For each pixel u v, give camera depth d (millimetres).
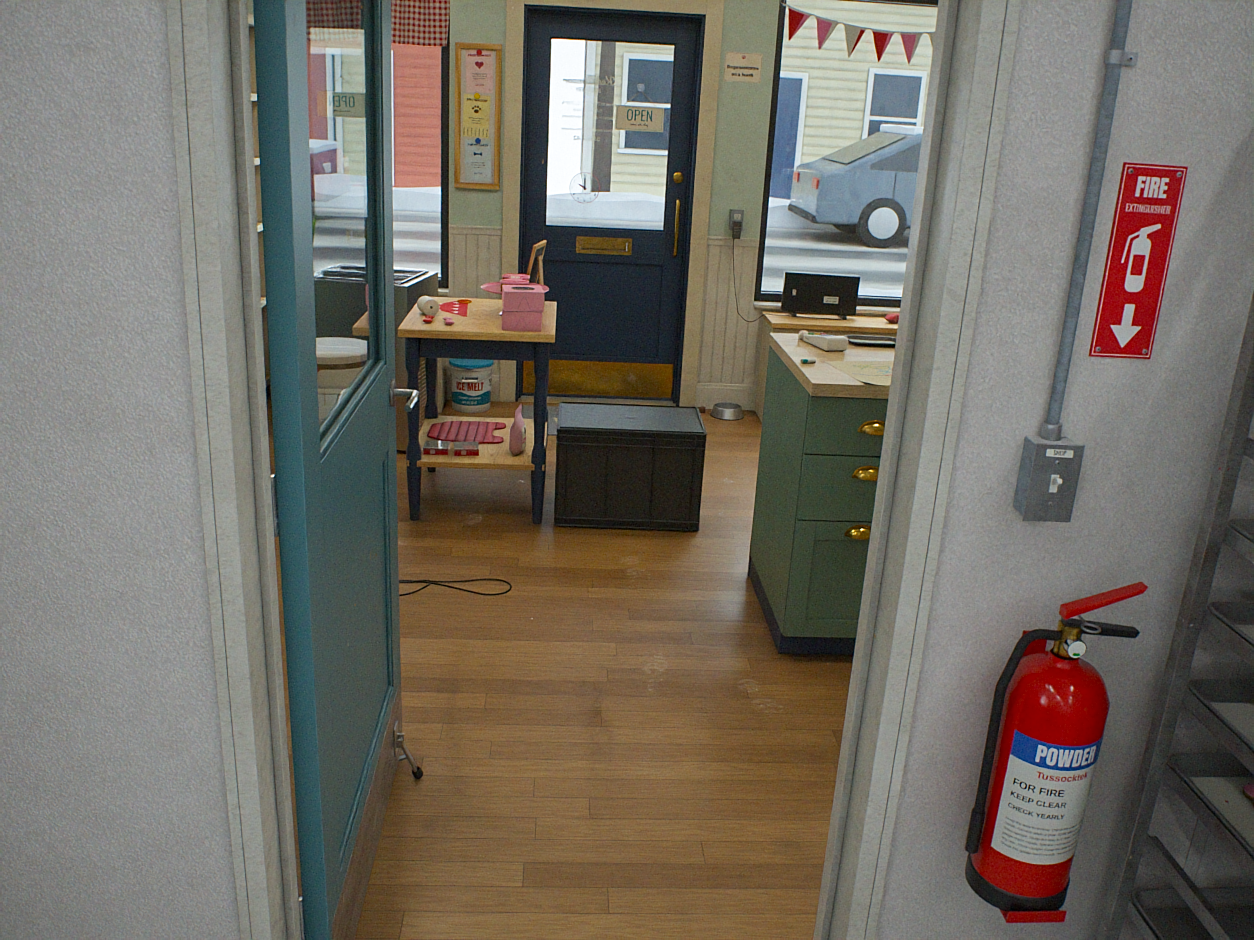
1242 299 1458
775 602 3547
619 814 2665
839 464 3230
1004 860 1564
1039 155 1383
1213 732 1491
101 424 1437
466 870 2440
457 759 2850
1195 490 1548
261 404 1528
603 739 2977
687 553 4239
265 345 5962
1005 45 1325
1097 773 1701
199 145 1317
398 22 5543
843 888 1796
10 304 1379
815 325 5805
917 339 1522
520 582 3910
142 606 1526
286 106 1475
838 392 3144
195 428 1433
